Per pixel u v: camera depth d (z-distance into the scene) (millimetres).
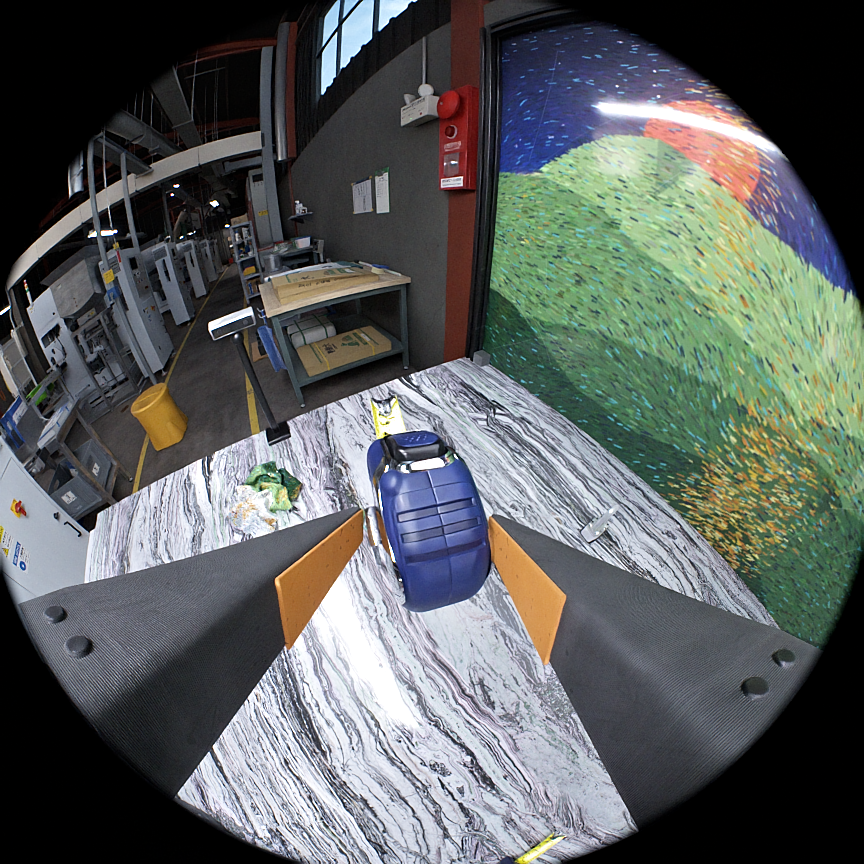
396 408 229
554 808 107
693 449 387
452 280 1320
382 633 329
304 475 532
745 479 291
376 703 253
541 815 101
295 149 2461
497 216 558
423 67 586
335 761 180
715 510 360
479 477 535
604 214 353
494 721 233
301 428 632
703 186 172
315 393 1955
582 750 176
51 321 991
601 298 453
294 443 596
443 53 475
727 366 283
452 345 1573
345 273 1537
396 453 112
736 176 110
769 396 222
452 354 1611
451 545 95
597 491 503
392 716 241
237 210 10890
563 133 299
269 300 1464
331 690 261
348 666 290
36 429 500
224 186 6070
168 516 427
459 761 190
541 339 636
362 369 2186
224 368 2324
